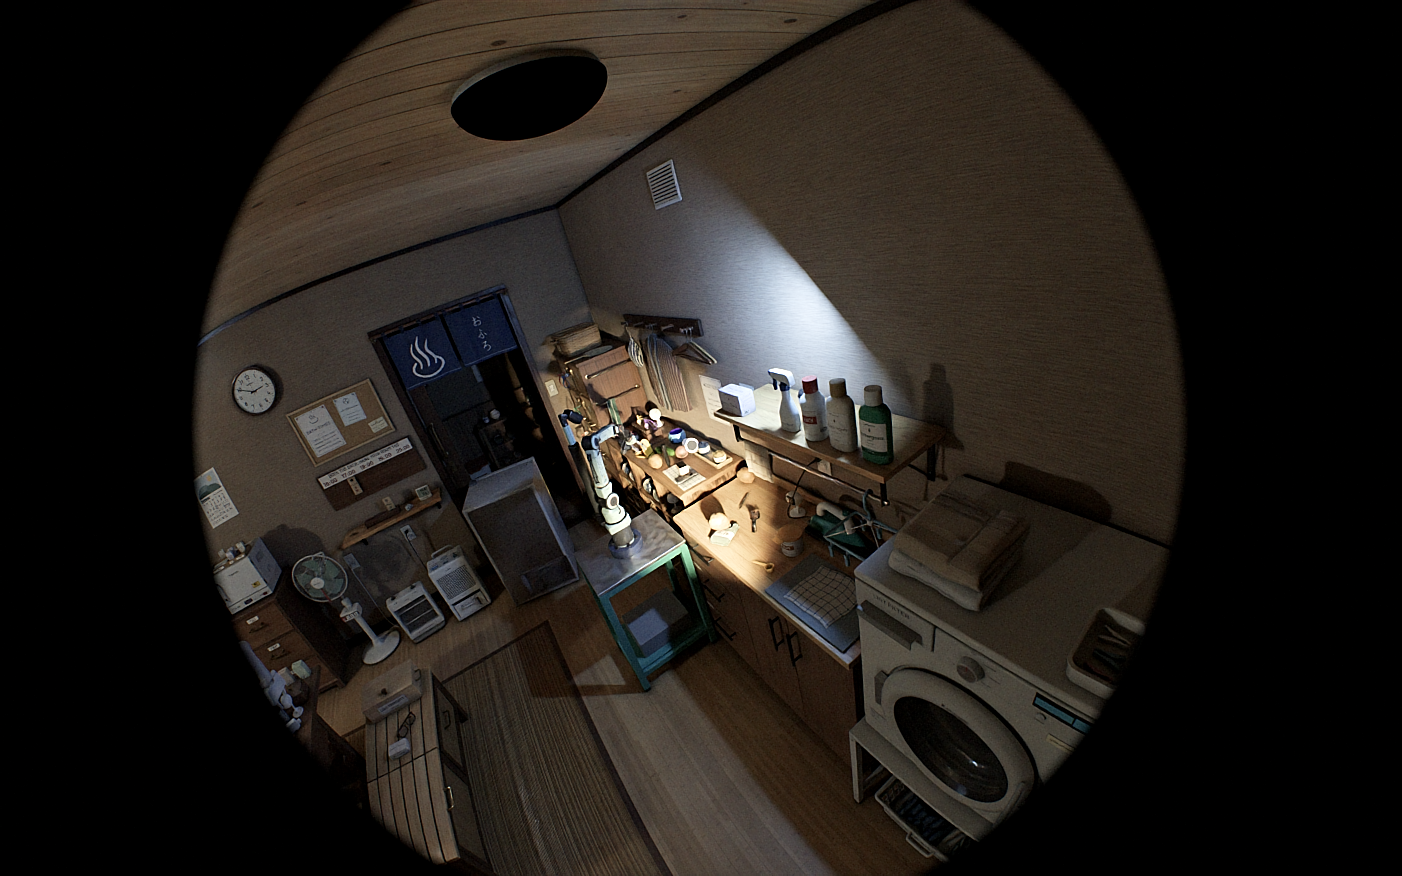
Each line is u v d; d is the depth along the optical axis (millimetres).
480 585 3065
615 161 2118
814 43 1013
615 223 2433
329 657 2621
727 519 1852
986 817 920
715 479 2229
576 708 2216
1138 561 772
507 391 4752
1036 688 675
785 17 866
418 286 2772
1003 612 804
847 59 975
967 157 863
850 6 849
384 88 651
